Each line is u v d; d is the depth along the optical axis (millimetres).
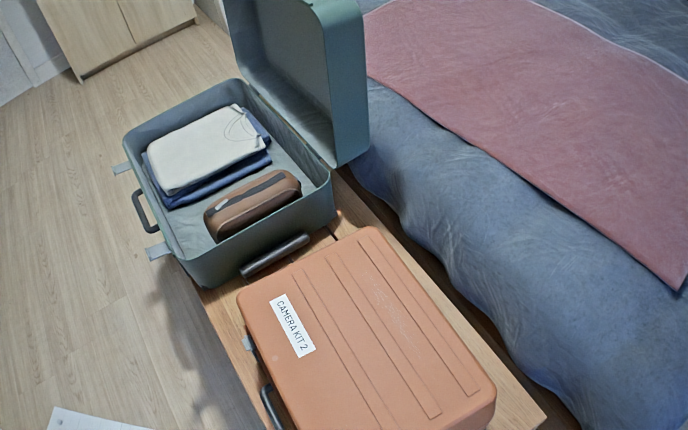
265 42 1354
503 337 957
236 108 1420
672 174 898
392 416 716
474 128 1086
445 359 750
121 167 1310
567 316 804
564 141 1012
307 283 878
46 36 2786
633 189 900
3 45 2661
